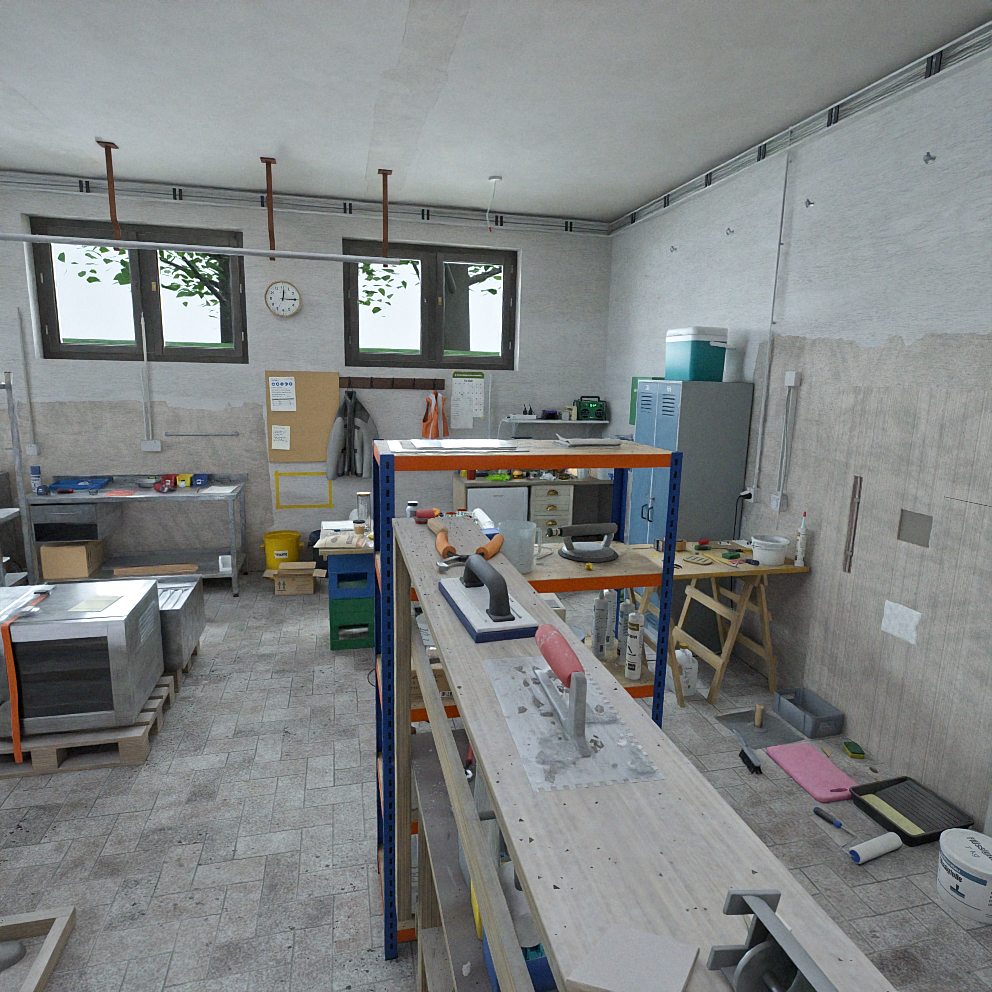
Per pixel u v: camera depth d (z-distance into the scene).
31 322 5.034
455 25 2.649
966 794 2.691
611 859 0.510
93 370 5.197
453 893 1.270
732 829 0.547
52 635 2.792
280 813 2.652
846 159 3.267
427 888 1.779
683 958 0.413
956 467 2.703
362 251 5.639
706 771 3.003
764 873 0.499
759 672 4.029
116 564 5.162
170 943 2.043
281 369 5.537
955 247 2.705
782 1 2.431
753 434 4.042
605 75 3.064
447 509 6.123
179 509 5.548
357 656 4.122
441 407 5.829
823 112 3.338
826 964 0.423
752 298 4.026
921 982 1.971
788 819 2.688
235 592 5.127
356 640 4.226
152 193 5.040
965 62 2.587
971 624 2.653
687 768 0.631
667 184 4.771
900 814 2.698
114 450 5.341
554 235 5.883
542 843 0.526
